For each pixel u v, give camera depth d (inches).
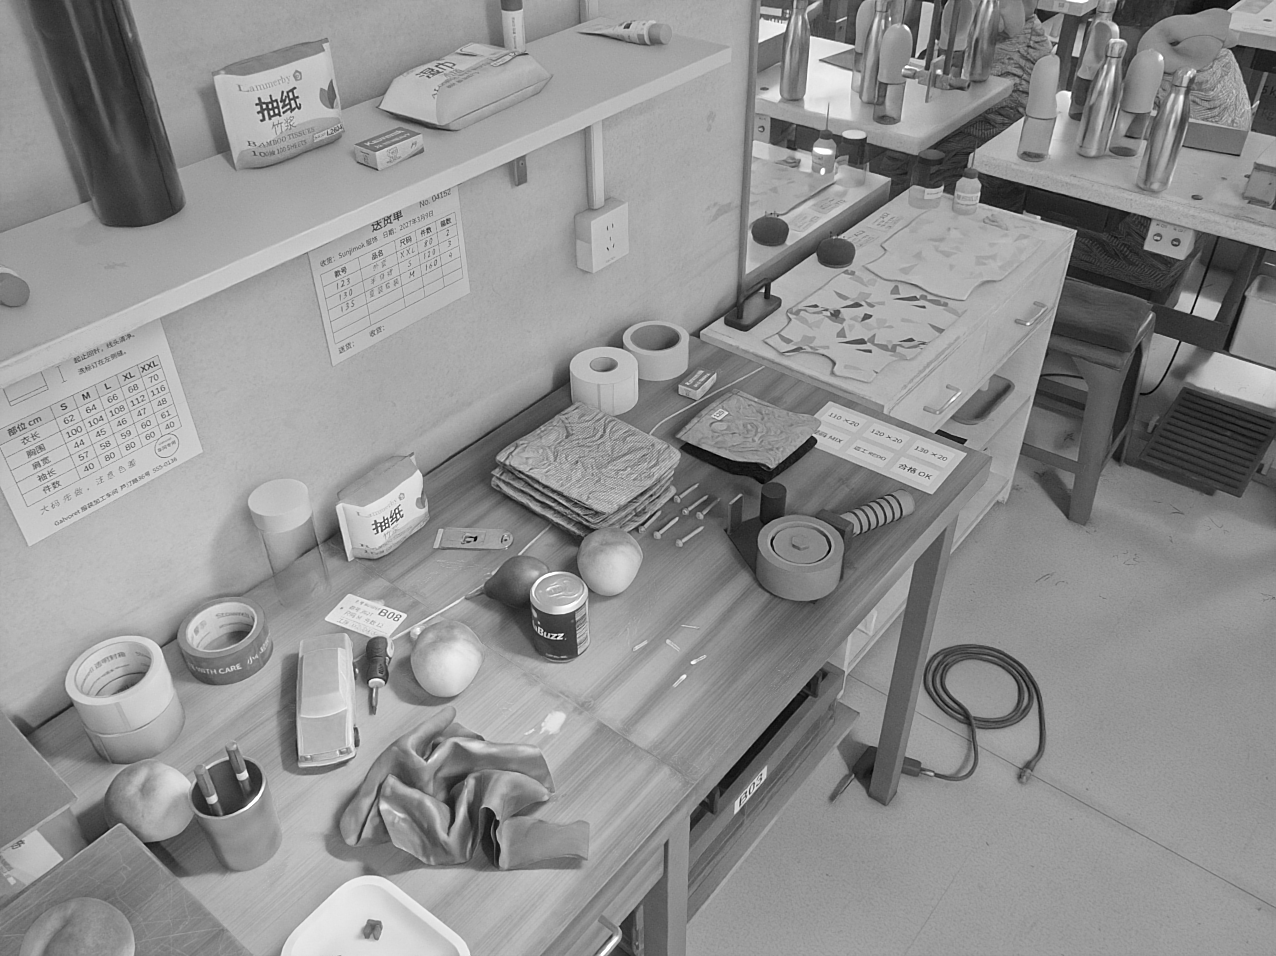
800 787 75.46
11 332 33.64
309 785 45.81
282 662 51.19
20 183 39.59
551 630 49.51
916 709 88.34
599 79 51.12
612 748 47.12
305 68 42.41
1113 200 95.31
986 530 105.30
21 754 42.13
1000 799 81.61
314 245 39.42
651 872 48.08
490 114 47.45
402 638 52.30
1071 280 116.03
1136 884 76.09
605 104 48.91
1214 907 74.69
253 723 48.39
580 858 42.22
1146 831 79.36
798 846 78.70
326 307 52.76
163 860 43.12
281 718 48.60
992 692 89.64
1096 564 101.42
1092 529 105.25
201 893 41.99
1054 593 98.51
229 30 43.55
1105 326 97.88
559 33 56.73
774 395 68.06
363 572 55.92
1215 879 76.32
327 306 52.78
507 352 64.83
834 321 79.47
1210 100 113.20
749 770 68.80
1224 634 94.38
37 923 34.05
